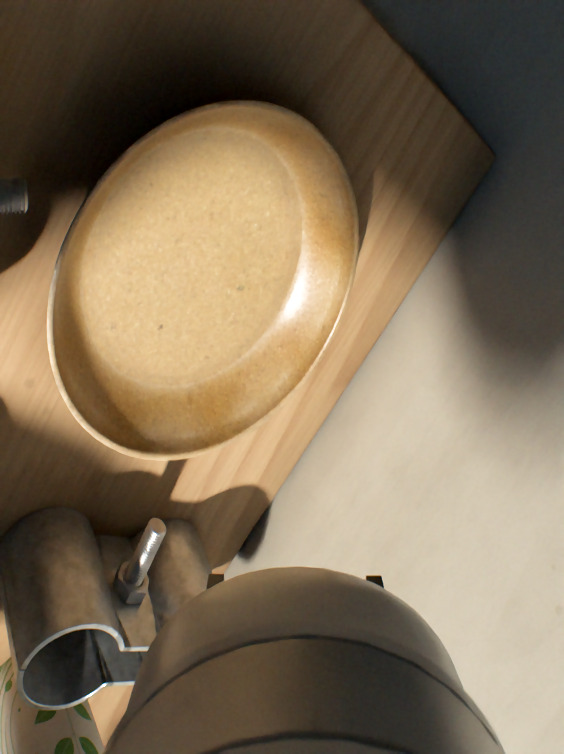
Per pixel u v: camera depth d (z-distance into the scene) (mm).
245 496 443
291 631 109
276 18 291
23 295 305
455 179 383
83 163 287
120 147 291
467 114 411
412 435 396
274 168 324
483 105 405
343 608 144
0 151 269
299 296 366
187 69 286
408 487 391
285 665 101
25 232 291
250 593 149
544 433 342
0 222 284
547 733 312
